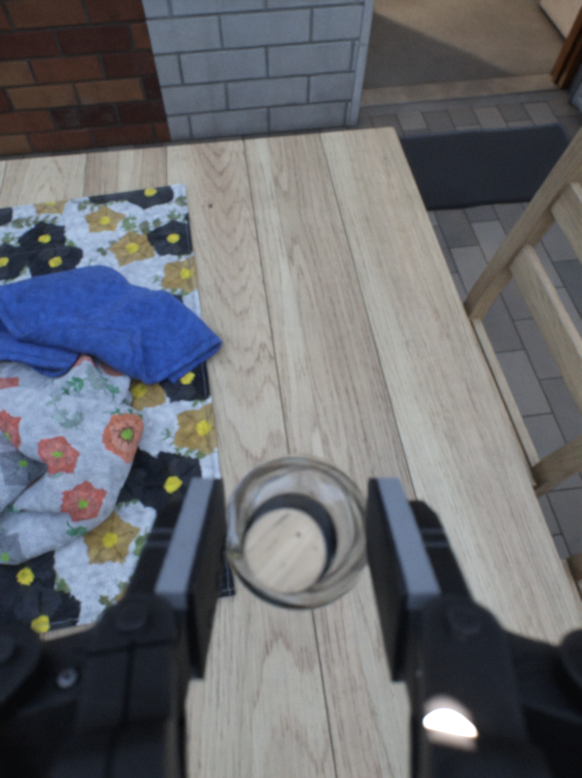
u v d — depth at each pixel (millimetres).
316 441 551
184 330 592
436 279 661
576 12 2153
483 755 54
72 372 528
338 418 564
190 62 1694
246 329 625
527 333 1488
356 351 607
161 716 63
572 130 1951
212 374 593
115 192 748
